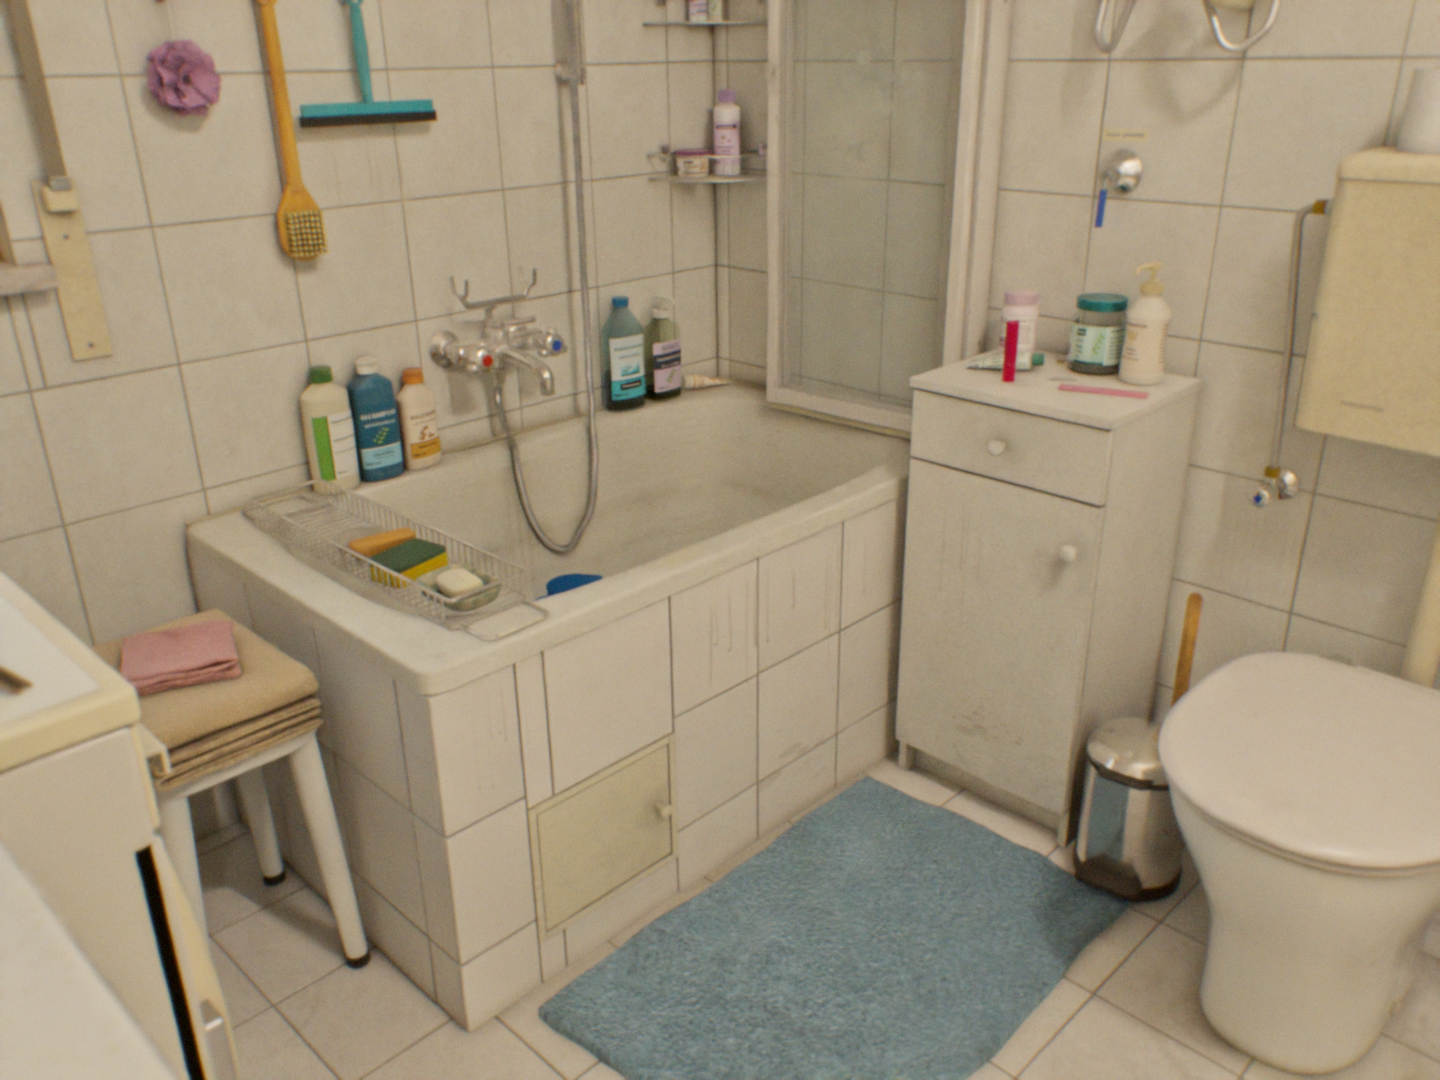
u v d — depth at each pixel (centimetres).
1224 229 177.3
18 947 57.2
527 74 208.5
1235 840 135.1
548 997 168.1
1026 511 181.5
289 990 170.2
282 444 194.1
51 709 78.1
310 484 199.6
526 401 227.3
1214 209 177.5
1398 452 169.2
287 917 184.4
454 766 147.3
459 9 196.2
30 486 168.9
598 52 218.0
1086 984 169.2
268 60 174.2
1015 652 190.6
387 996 168.7
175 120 169.7
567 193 221.3
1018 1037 160.4
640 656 166.5
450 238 206.2
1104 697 192.2
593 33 216.1
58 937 57.4
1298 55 163.9
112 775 81.3
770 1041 159.0
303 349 192.4
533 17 206.4
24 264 160.3
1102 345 185.9
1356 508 175.4
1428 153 146.1
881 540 202.3
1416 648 165.8
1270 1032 153.3
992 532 187.1
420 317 206.1
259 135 178.5
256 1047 160.7
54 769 78.4
